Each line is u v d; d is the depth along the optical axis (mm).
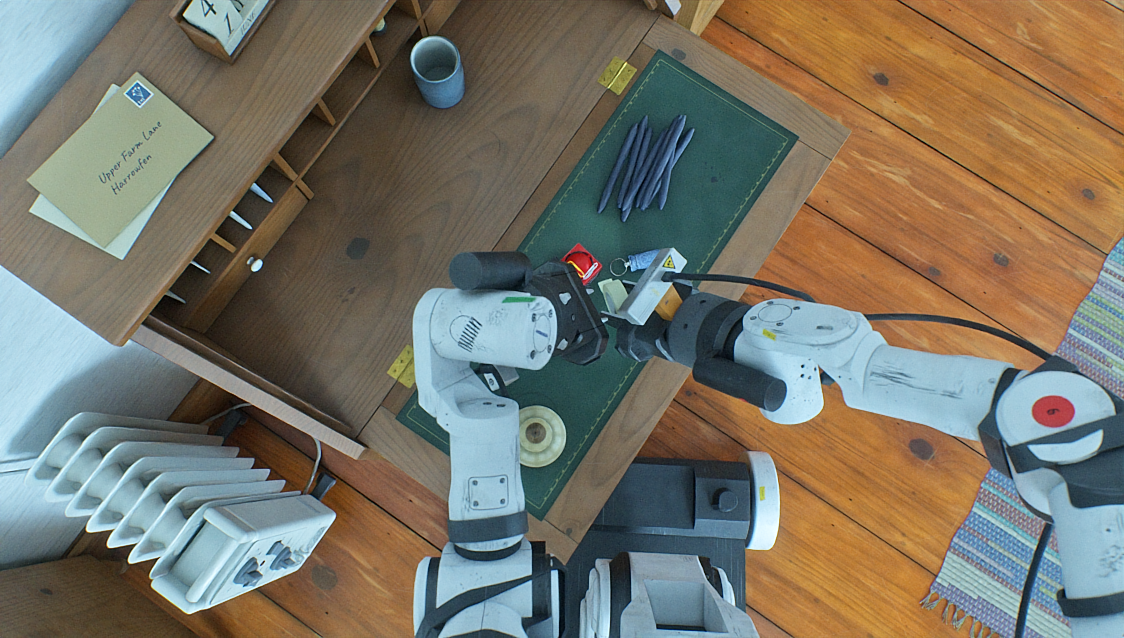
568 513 1115
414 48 1138
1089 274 1958
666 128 1202
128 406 1547
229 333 1154
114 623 1508
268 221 1116
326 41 930
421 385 765
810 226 1975
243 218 1103
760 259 1178
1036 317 1940
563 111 1215
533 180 1196
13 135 939
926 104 2031
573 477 1123
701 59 1230
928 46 2057
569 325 831
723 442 1885
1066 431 626
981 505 1862
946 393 727
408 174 1197
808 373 844
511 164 1200
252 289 1165
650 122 1212
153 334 907
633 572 1170
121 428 1346
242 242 1097
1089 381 646
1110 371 1914
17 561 1529
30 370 1223
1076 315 1940
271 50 927
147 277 882
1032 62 2051
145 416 1631
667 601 1129
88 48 959
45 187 893
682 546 1680
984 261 1962
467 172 1198
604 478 1123
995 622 1817
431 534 1846
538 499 1117
